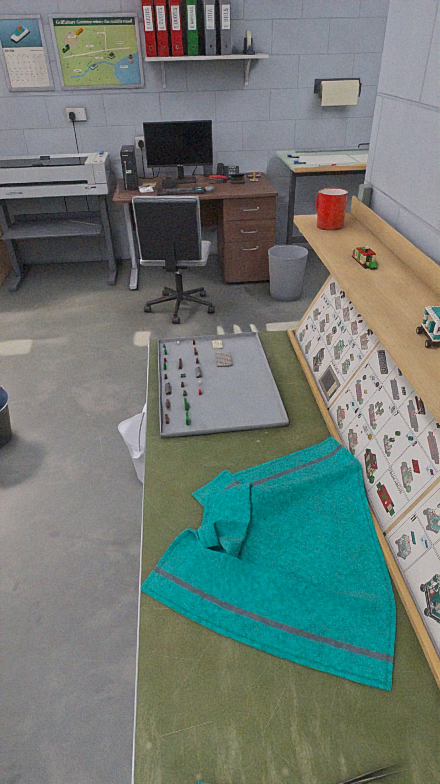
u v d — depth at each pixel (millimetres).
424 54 1088
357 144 4302
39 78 3775
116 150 4128
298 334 1688
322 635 856
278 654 832
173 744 733
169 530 1050
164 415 1363
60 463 2451
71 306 3882
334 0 3690
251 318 3664
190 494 1131
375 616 883
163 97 3940
